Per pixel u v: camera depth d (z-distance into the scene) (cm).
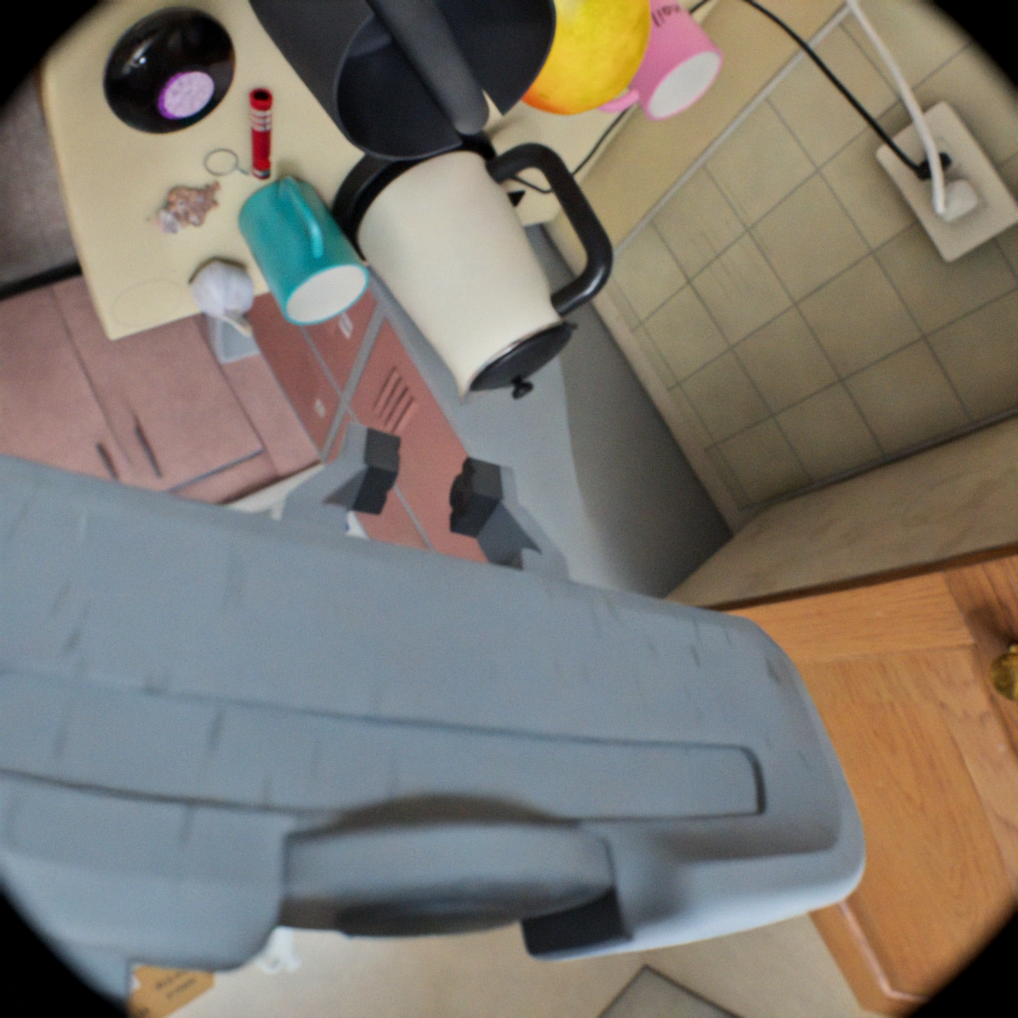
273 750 8.2
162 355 140.5
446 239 48.2
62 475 9.2
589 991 196.3
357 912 7.8
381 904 7.7
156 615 8.4
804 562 49.1
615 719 11.1
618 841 9.3
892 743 41.8
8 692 6.9
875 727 42.5
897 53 42.4
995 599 31.4
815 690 46.2
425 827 7.1
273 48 32.7
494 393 71.5
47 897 5.4
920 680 38.1
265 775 7.9
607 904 9.5
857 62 45.4
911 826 43.4
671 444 82.8
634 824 9.7
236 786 7.6
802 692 13.8
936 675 37.0
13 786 6.0
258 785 7.7
